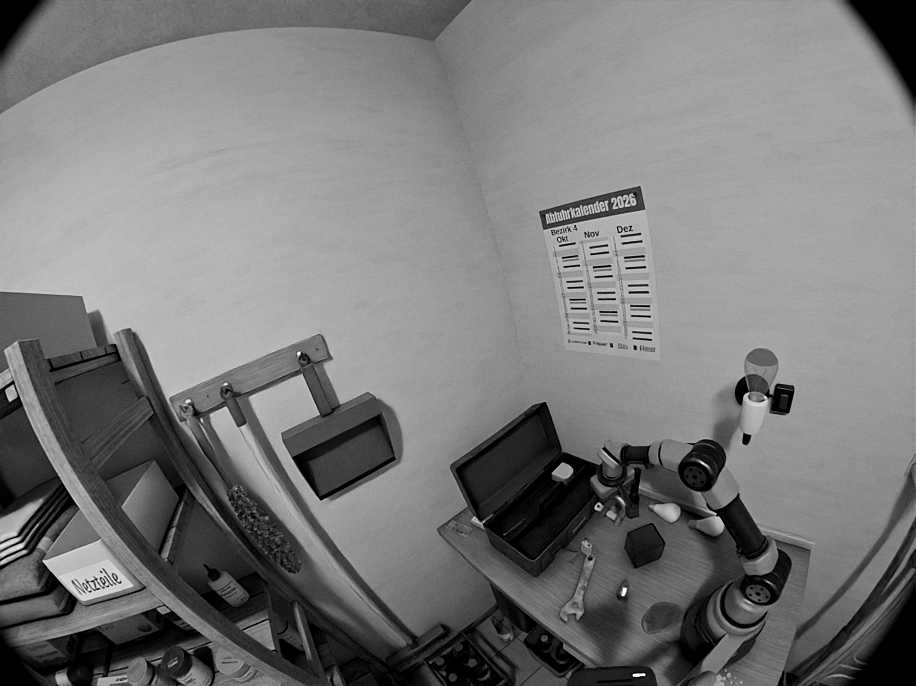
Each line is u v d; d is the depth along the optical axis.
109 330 0.379
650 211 0.513
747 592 0.214
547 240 0.772
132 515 0.253
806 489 0.318
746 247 0.371
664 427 0.654
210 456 0.480
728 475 0.291
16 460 0.198
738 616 0.215
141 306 0.421
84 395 0.342
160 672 0.193
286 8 0.399
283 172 0.563
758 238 0.344
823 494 0.276
